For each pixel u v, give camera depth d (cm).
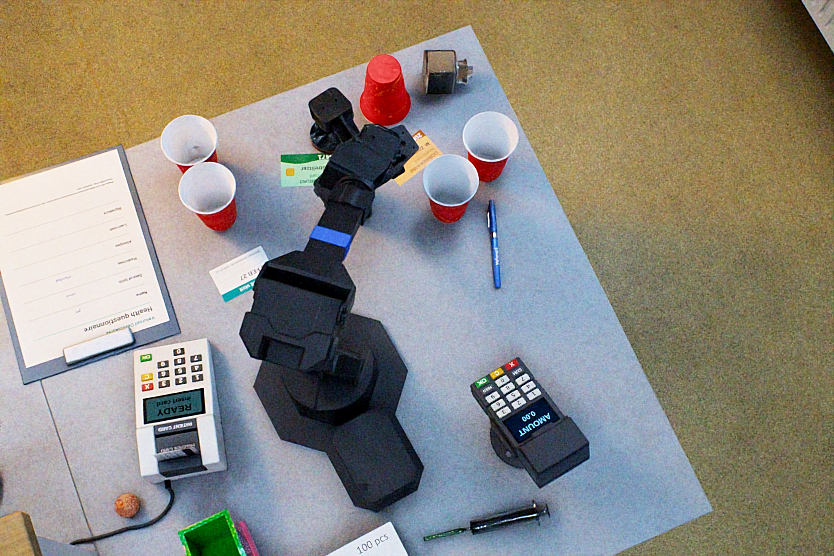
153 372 151.9
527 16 260.3
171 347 154.3
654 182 247.8
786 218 245.8
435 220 164.3
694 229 244.5
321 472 152.2
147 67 253.6
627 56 257.6
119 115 249.7
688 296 239.6
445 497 151.6
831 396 233.4
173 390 150.0
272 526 149.8
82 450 152.4
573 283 161.7
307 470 152.3
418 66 172.2
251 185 165.3
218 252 161.9
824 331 237.8
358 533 149.8
